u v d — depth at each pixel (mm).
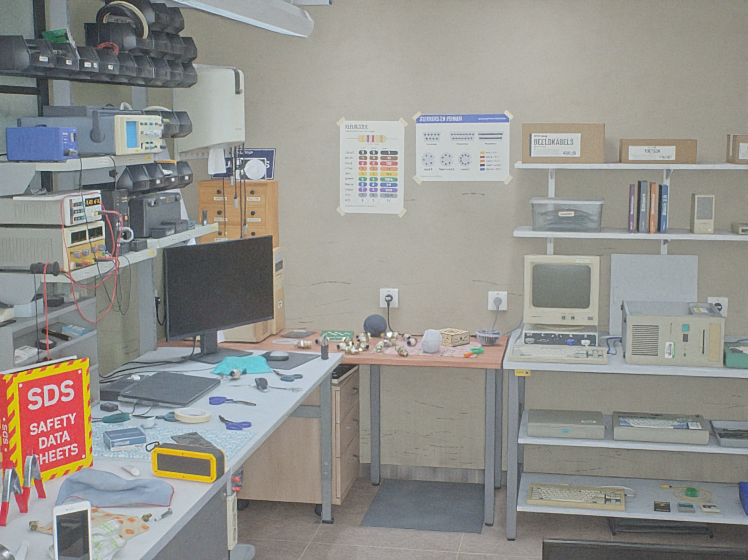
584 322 4528
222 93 4432
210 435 3312
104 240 3387
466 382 5028
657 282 4773
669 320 4169
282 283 5062
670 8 4637
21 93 3552
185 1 3167
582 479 4666
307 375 4114
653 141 4481
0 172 3128
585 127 4506
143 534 2527
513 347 4394
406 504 4780
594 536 4420
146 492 2809
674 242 4773
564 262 4507
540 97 4785
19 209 3164
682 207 4745
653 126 4718
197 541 2791
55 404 2906
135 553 2416
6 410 2800
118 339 4488
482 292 4955
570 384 4943
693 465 4897
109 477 2797
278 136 5019
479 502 4804
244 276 4470
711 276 4765
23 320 3208
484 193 4889
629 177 4767
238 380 4036
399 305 5032
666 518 4241
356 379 4877
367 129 4940
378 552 4260
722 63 4632
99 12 3785
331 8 4892
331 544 4342
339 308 5085
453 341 4698
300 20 4083
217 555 2956
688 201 4737
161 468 2933
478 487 5001
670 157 4479
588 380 4926
